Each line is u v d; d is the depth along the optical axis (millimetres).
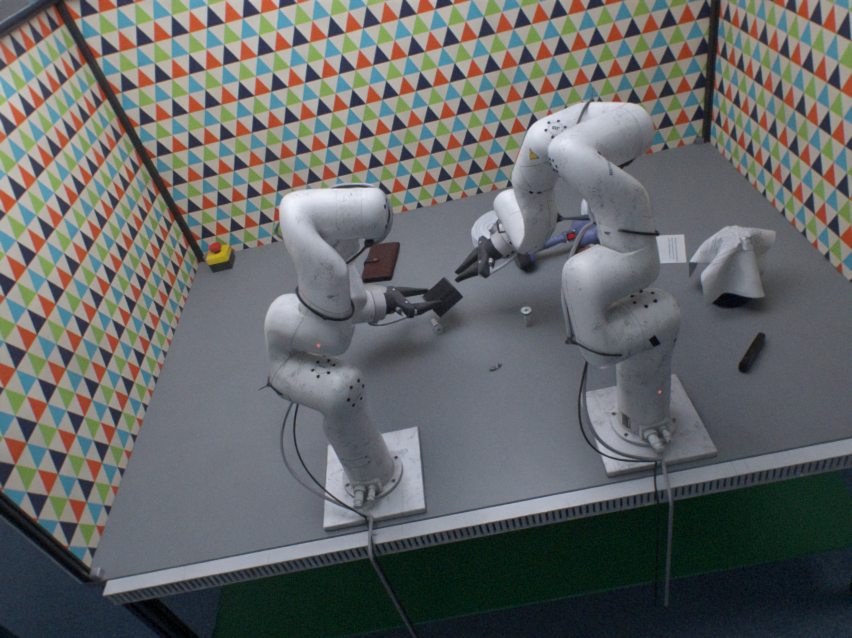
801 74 1405
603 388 1323
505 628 1731
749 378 1259
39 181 1382
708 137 1951
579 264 963
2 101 1320
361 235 1032
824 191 1415
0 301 1192
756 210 1656
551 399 1332
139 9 1627
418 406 1402
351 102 1821
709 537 1560
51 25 1558
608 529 1635
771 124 1578
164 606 1413
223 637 1649
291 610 1663
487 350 1487
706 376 1287
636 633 1647
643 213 939
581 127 950
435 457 1286
